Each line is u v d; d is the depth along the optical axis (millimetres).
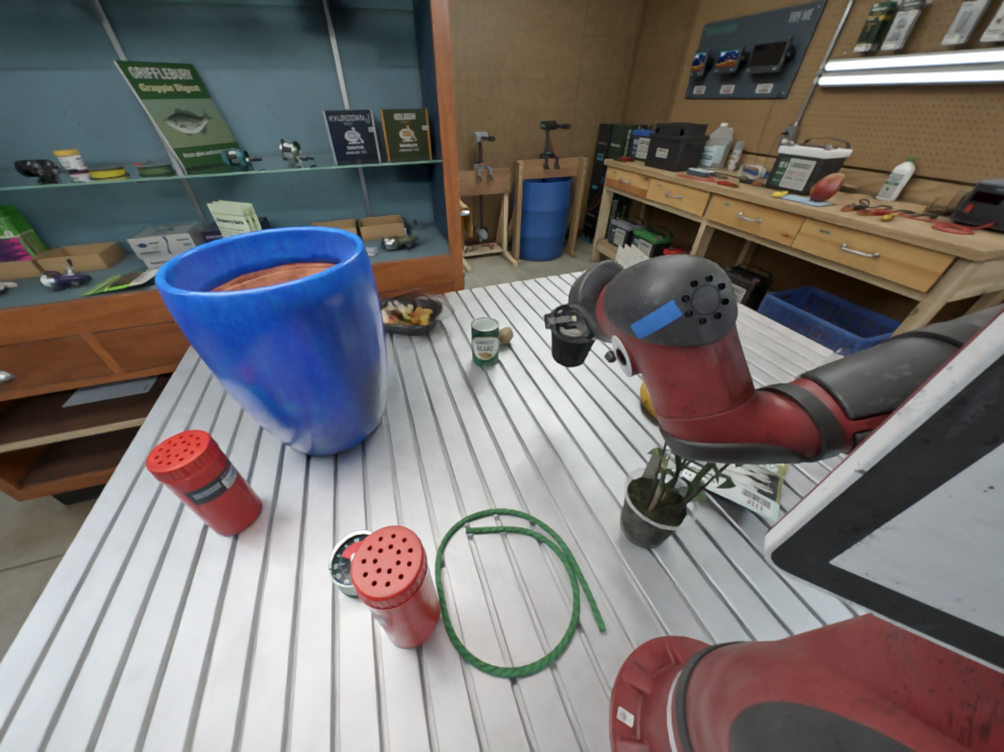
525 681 409
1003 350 72
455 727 379
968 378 77
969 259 1207
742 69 2277
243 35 1066
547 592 482
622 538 540
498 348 879
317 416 563
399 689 405
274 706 394
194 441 477
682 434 313
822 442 271
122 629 454
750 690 204
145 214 1256
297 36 1101
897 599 116
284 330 451
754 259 2492
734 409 285
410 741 371
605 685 414
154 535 553
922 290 1338
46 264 1140
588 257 3595
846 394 269
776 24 2050
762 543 530
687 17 2607
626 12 2934
